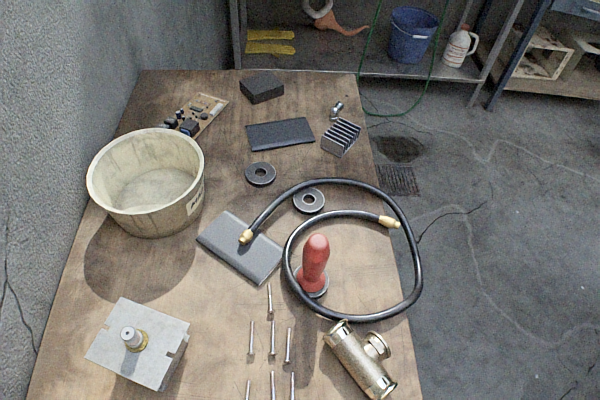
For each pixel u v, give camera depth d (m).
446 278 1.496
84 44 0.554
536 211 1.748
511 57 1.928
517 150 2.014
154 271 0.519
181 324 0.402
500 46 1.856
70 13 0.502
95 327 0.464
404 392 0.441
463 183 1.827
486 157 1.957
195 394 0.426
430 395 1.216
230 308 0.494
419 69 2.054
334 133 0.677
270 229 0.575
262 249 0.541
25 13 0.397
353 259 0.552
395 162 1.885
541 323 1.392
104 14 0.614
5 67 0.373
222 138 0.693
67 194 0.526
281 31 2.186
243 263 0.525
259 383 0.439
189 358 0.451
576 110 2.326
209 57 1.670
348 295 0.516
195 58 1.379
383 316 0.483
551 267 1.555
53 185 0.488
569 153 2.040
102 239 0.545
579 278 1.527
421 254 1.559
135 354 0.378
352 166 0.669
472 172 1.879
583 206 1.792
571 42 2.097
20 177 0.414
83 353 0.442
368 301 0.512
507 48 2.147
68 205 0.529
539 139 2.092
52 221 0.486
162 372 0.370
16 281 0.405
